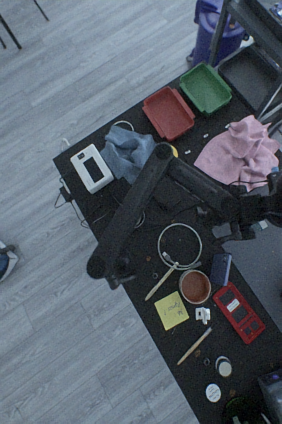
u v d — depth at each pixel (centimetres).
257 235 68.2
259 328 62.7
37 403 126.1
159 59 173.7
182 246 68.8
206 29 130.2
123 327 132.7
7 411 125.9
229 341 62.5
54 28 185.5
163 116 78.6
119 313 134.5
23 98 171.7
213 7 130.3
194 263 67.6
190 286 66.1
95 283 139.0
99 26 183.7
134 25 182.2
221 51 137.4
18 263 144.0
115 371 127.7
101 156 76.7
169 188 72.2
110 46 178.7
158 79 169.7
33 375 129.3
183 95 80.6
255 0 69.4
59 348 131.8
